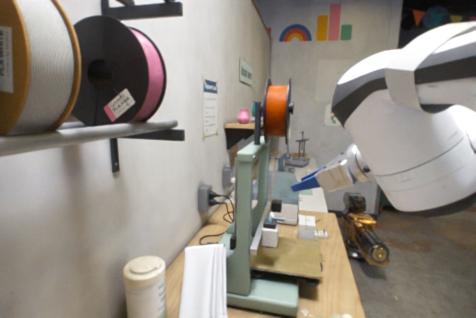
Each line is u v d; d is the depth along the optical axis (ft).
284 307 2.509
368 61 0.848
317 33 11.007
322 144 11.782
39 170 1.600
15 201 1.470
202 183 4.402
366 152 0.912
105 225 2.198
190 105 3.741
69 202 1.831
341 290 2.952
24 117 0.925
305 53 11.261
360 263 8.563
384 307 6.642
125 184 2.430
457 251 9.331
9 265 1.454
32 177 1.559
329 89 11.302
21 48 0.817
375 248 7.128
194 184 4.064
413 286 7.448
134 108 1.530
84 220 1.973
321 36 10.993
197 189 4.198
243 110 5.553
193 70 3.763
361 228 8.352
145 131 1.705
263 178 3.597
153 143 2.858
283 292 2.651
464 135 0.802
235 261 2.550
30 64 0.831
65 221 1.806
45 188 1.646
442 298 6.968
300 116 11.783
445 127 0.777
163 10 1.901
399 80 0.607
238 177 2.387
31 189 1.557
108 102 1.563
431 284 7.537
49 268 1.702
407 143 0.796
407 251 9.312
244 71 6.834
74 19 1.775
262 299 2.563
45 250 1.668
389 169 0.860
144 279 2.150
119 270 2.408
